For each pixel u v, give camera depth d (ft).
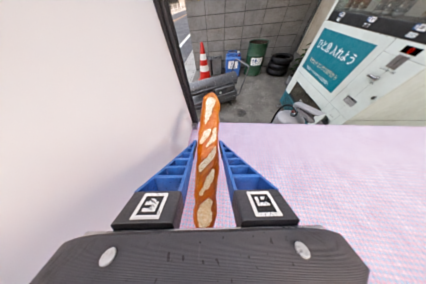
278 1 6.158
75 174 0.416
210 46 8.135
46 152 0.345
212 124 0.599
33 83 0.316
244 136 1.780
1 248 0.279
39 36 0.323
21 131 0.301
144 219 0.206
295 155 1.512
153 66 0.840
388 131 1.627
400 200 1.125
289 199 1.206
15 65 0.288
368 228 1.018
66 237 0.398
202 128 0.603
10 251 0.292
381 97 2.091
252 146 1.653
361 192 1.193
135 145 0.697
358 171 1.324
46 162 0.346
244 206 0.232
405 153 1.411
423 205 1.087
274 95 6.467
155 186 0.324
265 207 0.230
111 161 0.549
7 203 0.285
